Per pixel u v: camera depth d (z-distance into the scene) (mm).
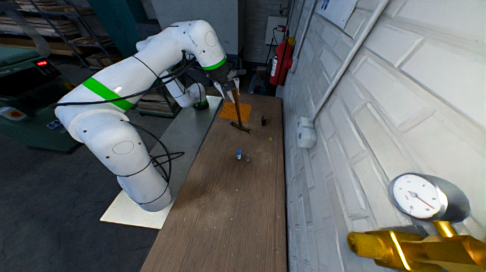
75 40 2962
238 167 878
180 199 733
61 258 1171
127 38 2918
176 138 1096
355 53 358
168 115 2235
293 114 930
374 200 248
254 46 3025
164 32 472
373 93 290
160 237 621
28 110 1547
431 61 195
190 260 575
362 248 163
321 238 390
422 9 218
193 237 627
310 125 561
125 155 358
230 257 588
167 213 742
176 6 2128
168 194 610
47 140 1623
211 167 869
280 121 1201
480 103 146
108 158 341
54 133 1668
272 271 565
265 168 883
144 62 449
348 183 318
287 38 1226
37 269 1121
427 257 133
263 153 962
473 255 106
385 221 223
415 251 142
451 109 169
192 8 2123
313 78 655
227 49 2515
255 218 691
